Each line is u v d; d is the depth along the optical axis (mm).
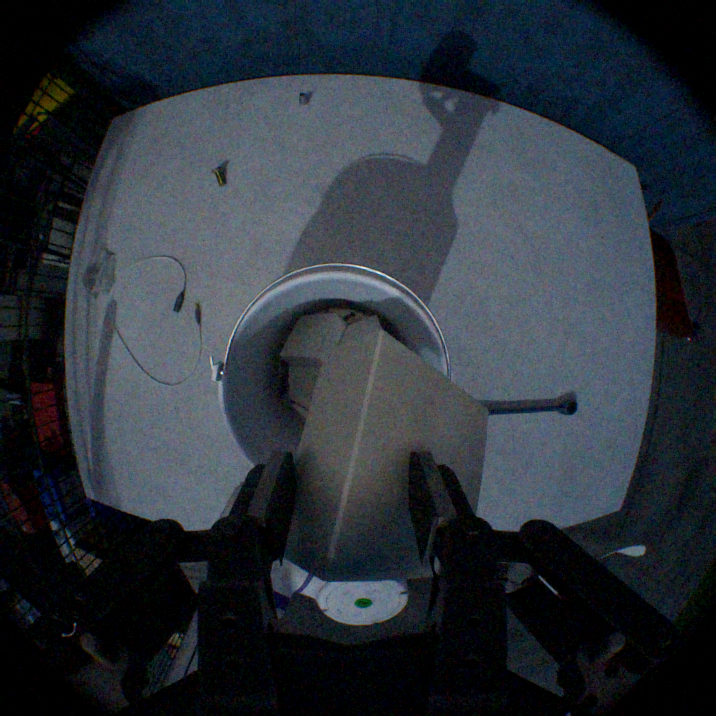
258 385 534
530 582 58
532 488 727
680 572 1934
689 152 434
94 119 635
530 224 659
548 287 676
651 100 347
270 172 628
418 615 1597
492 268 667
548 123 627
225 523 65
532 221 658
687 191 669
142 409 670
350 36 506
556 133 631
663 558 1784
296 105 608
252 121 608
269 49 537
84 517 1169
